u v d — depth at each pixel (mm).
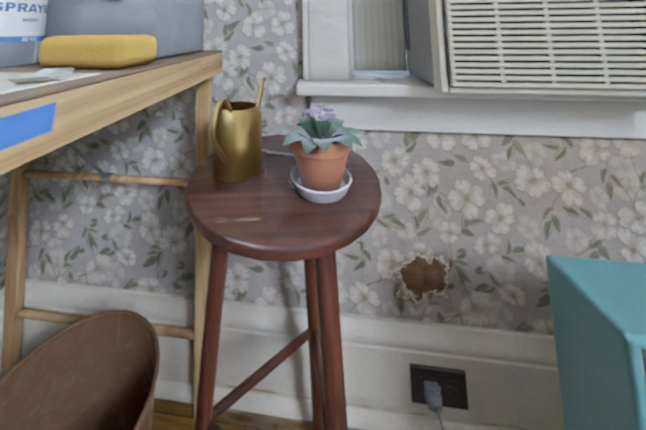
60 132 238
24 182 658
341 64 656
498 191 604
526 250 585
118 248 684
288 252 298
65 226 706
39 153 220
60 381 469
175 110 708
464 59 505
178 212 677
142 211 688
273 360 483
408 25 704
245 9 718
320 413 523
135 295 658
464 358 559
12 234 644
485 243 595
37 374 450
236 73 701
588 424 327
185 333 589
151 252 674
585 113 587
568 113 591
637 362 279
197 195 396
